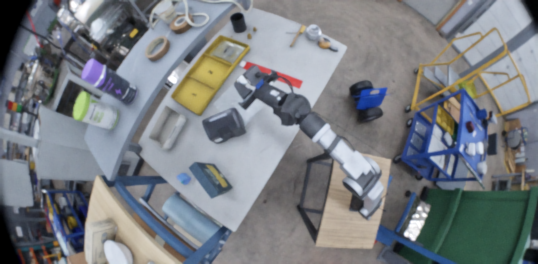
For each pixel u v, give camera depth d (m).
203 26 0.448
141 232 0.351
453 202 1.013
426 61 1.853
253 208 1.565
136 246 0.341
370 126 1.685
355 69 1.794
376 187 0.417
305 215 1.164
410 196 1.556
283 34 0.847
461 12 1.216
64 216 0.883
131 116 0.402
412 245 0.851
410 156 1.290
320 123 0.408
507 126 1.622
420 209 1.099
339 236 0.702
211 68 0.810
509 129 1.537
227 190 0.660
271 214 1.555
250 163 0.738
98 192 0.365
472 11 0.976
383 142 1.657
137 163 1.540
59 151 0.536
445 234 0.933
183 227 0.841
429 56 1.874
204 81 0.798
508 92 1.234
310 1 1.996
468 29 1.338
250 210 1.562
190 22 0.420
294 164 1.629
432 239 1.070
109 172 0.375
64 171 0.608
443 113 1.133
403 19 1.998
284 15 1.935
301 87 0.792
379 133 1.673
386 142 1.657
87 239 0.233
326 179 1.604
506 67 0.975
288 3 1.983
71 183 1.340
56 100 0.612
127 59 0.440
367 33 1.898
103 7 0.628
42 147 0.362
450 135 1.115
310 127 0.410
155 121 0.773
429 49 1.901
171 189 1.589
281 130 0.760
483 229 0.550
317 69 0.808
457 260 0.641
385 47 1.864
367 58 1.824
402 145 1.650
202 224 0.861
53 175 0.489
